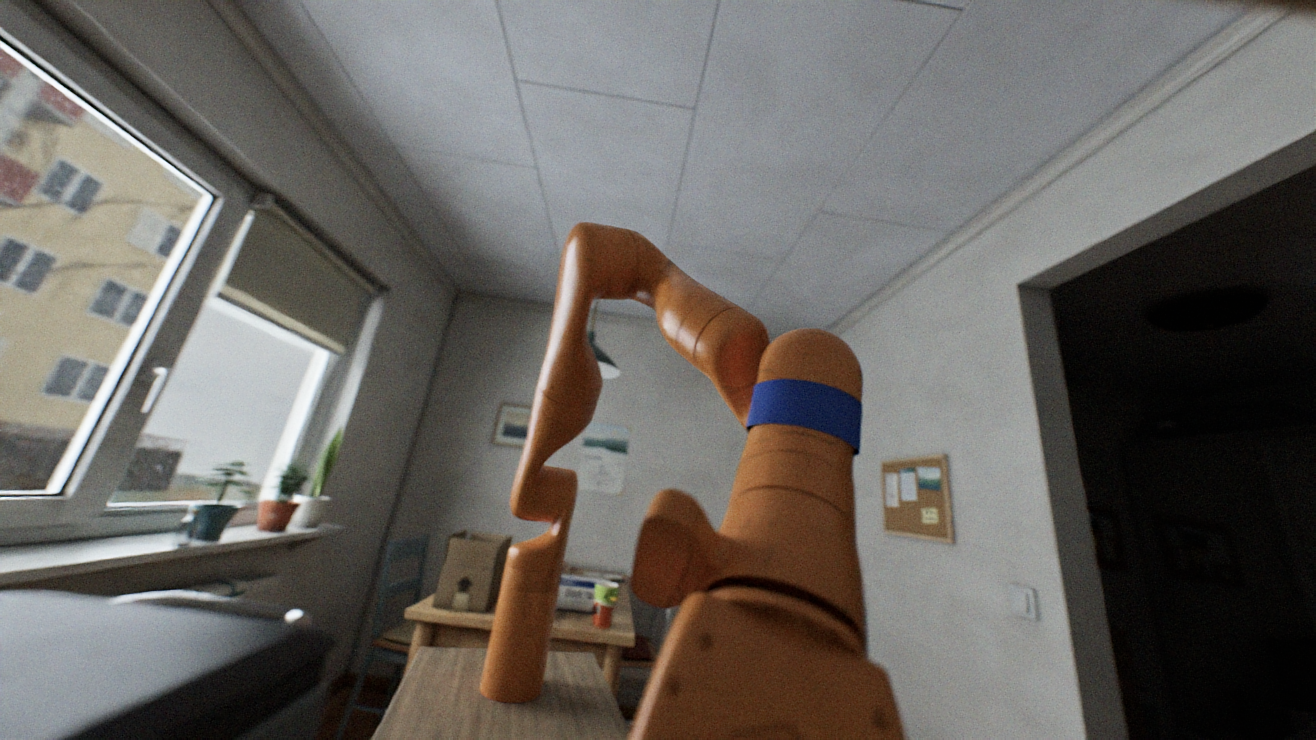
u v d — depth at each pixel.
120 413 1.230
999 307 1.594
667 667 0.164
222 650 0.148
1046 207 1.460
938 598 1.686
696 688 0.158
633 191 1.848
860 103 1.328
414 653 1.475
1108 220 1.255
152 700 0.117
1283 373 2.695
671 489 0.203
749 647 0.170
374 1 1.221
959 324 1.781
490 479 2.771
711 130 1.495
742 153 1.575
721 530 0.227
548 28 1.231
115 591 1.208
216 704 0.126
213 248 1.425
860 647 0.176
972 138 1.395
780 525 0.204
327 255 1.895
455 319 3.076
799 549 0.193
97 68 1.091
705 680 0.160
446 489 2.735
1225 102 1.029
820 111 1.372
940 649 1.641
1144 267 1.896
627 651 2.093
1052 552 1.280
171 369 1.368
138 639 0.148
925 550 1.791
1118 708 1.155
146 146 1.222
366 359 2.195
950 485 1.706
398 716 0.540
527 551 0.670
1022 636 1.333
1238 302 1.945
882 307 2.368
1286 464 2.368
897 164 1.533
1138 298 2.126
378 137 1.734
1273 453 2.420
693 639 0.172
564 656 0.799
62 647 0.136
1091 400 3.236
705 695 0.156
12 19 0.928
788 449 0.245
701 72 1.298
